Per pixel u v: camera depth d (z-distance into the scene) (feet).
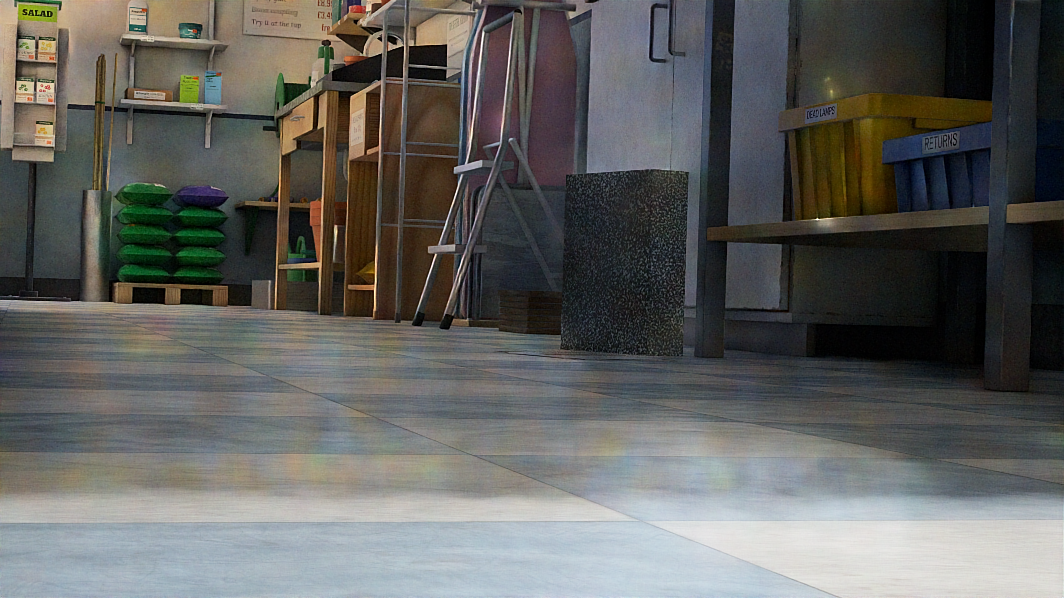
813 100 10.744
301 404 4.804
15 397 4.713
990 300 7.021
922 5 10.937
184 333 11.561
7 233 29.048
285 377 6.241
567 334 10.644
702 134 10.069
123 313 18.563
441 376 6.698
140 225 28.104
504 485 2.917
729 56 9.996
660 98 12.880
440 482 2.931
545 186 17.330
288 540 2.198
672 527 2.445
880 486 3.099
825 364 9.509
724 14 9.986
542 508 2.616
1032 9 6.961
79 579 1.859
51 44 27.824
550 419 4.530
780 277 10.747
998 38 7.025
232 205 30.032
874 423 4.783
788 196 10.754
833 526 2.514
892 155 8.523
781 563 2.138
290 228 30.300
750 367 8.698
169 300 27.985
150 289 29.674
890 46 10.880
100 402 4.624
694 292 12.108
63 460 3.092
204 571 1.938
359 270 21.832
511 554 2.140
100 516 2.367
